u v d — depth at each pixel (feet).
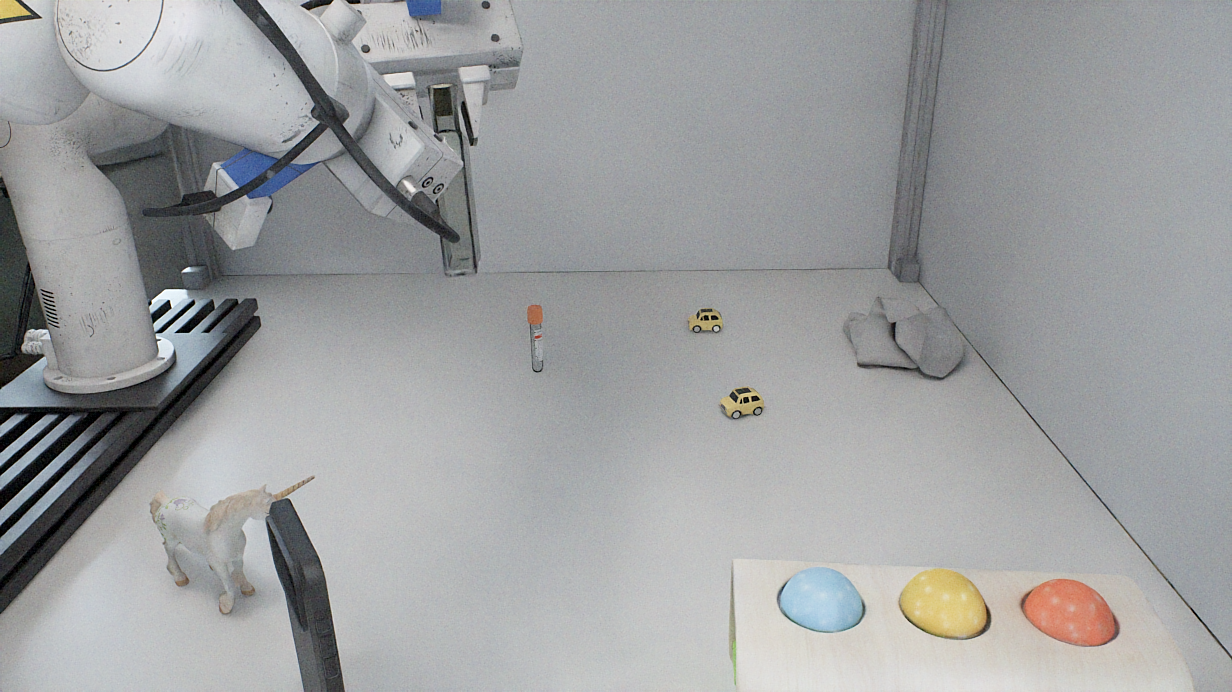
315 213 4.411
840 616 1.726
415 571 2.420
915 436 3.009
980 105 3.537
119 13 1.220
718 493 2.727
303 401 3.309
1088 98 2.713
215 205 1.519
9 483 2.601
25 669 2.120
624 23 4.040
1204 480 2.183
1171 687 1.618
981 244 3.540
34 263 2.950
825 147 4.242
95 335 3.035
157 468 2.910
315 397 3.335
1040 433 3.012
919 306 4.023
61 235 2.890
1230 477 2.088
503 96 4.175
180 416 3.222
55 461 2.701
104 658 2.148
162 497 2.326
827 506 2.656
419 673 2.087
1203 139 2.175
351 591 2.351
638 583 2.360
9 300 9.105
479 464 2.898
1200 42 2.183
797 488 2.744
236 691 2.047
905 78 4.113
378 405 3.271
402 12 2.142
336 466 2.902
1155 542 2.388
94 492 2.696
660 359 3.577
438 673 2.086
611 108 4.188
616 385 3.381
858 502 2.672
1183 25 2.249
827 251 4.443
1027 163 3.128
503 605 2.292
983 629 1.745
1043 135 3.007
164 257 7.312
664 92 4.155
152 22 1.208
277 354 3.682
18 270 8.973
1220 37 2.110
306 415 3.212
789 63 4.095
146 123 3.046
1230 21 2.074
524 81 4.147
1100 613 1.693
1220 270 2.117
